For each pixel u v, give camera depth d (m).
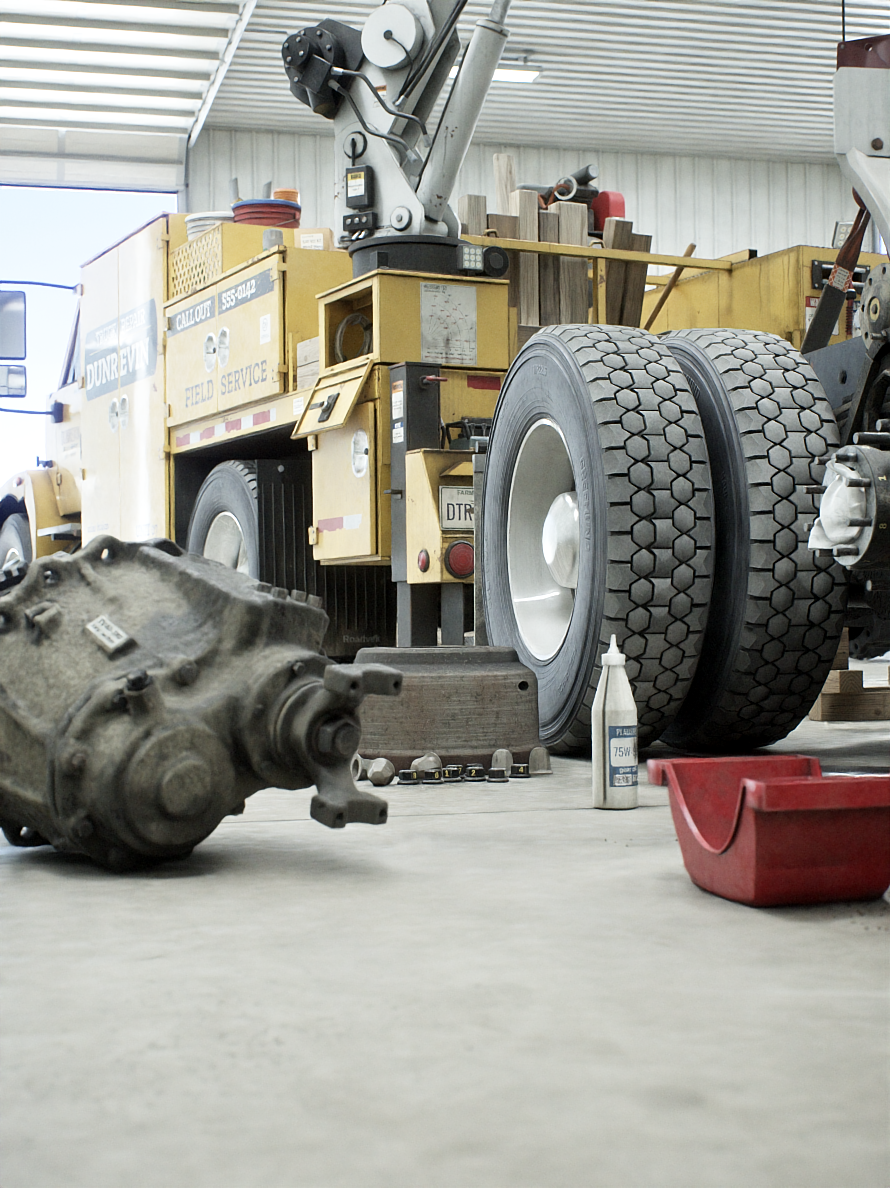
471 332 6.625
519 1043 1.398
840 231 7.514
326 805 2.293
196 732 2.342
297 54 6.728
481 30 6.629
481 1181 1.055
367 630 7.568
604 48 16.699
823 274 7.883
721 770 2.250
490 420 6.641
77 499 10.648
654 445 3.970
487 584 4.802
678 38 16.399
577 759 4.237
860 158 2.791
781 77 17.641
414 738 3.819
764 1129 1.156
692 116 18.889
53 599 2.528
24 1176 1.074
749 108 18.724
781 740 4.812
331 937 1.878
